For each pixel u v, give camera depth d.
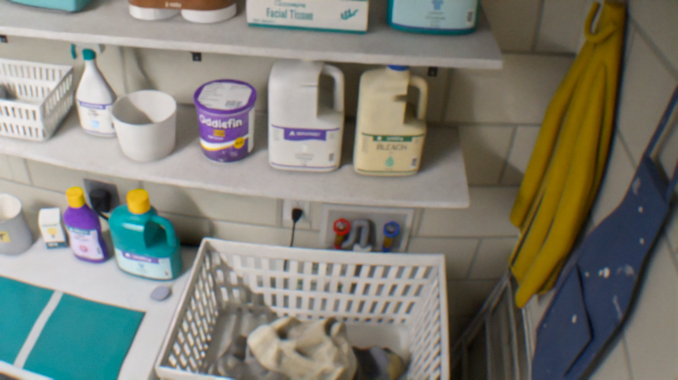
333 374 1.020
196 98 1.248
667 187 0.637
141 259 1.463
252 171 1.231
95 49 1.291
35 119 1.381
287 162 1.212
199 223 1.648
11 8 1.269
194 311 1.186
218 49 1.065
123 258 1.489
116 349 1.252
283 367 1.079
